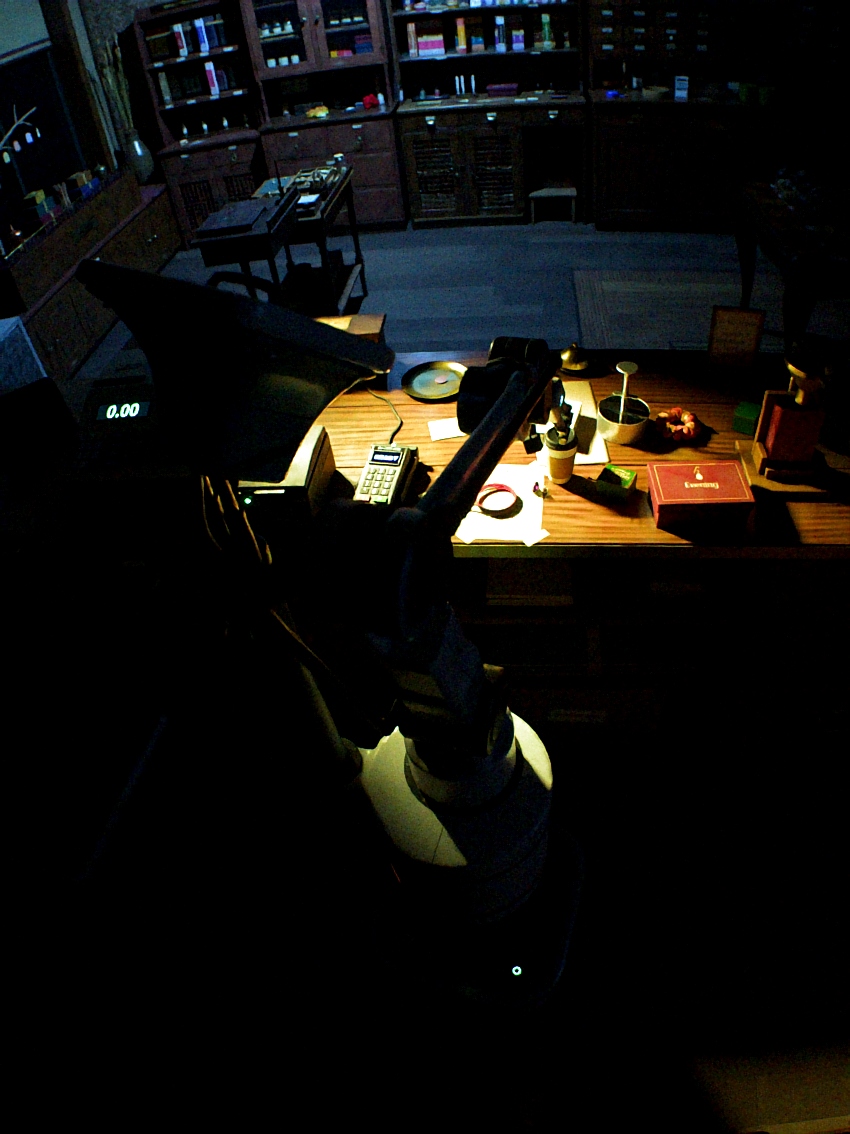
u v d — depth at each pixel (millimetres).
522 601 1513
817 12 3301
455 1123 1343
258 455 650
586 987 1534
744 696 1629
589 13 3593
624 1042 1427
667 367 1640
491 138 4344
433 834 1012
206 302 489
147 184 4706
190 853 1879
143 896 1794
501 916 1206
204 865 1852
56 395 1637
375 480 1395
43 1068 750
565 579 1516
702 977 1505
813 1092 1255
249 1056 1483
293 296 3683
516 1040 1466
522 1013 1448
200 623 1638
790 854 1679
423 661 700
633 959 1564
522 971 1411
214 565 1470
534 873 1158
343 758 1081
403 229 4689
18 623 2228
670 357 1669
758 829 1743
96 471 1404
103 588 1579
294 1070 1456
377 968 1623
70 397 1872
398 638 574
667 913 1631
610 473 1343
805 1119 1215
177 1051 1494
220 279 630
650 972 1535
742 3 3374
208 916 1747
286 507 1336
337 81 4261
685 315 3555
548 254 4214
